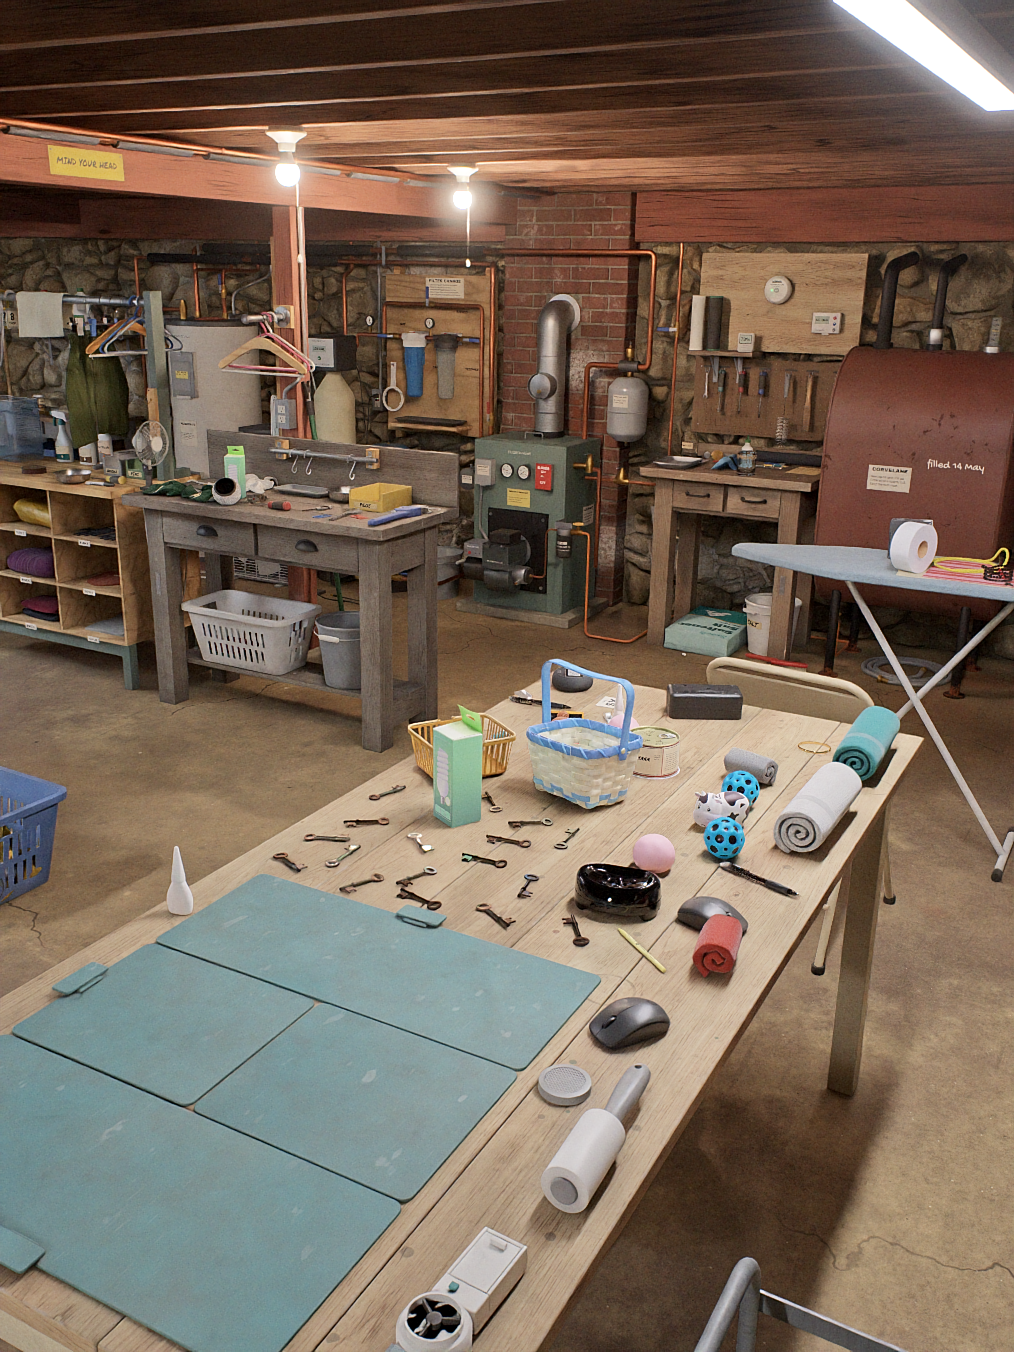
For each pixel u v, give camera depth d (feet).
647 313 20.130
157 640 16.266
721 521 20.617
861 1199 7.873
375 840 6.590
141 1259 3.796
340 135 12.389
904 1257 7.426
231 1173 4.152
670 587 19.203
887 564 12.222
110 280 25.753
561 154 14.065
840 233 18.275
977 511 16.114
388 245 22.278
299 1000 5.124
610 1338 6.825
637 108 9.562
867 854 8.287
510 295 20.923
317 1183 4.111
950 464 16.121
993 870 12.085
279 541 14.799
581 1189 3.965
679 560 20.044
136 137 12.161
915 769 14.700
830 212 18.267
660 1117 4.475
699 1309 7.024
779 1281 7.228
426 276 21.679
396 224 21.843
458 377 21.905
